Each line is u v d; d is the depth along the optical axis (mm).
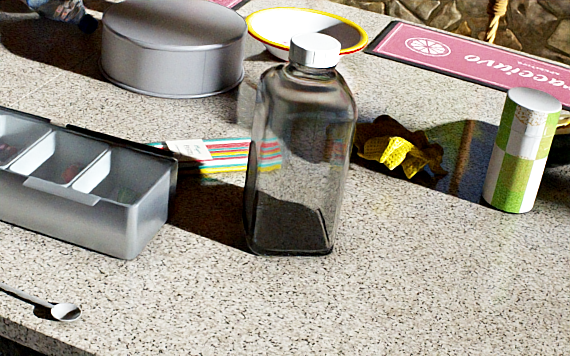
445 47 1725
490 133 1424
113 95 1369
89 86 1387
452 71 1621
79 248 1019
